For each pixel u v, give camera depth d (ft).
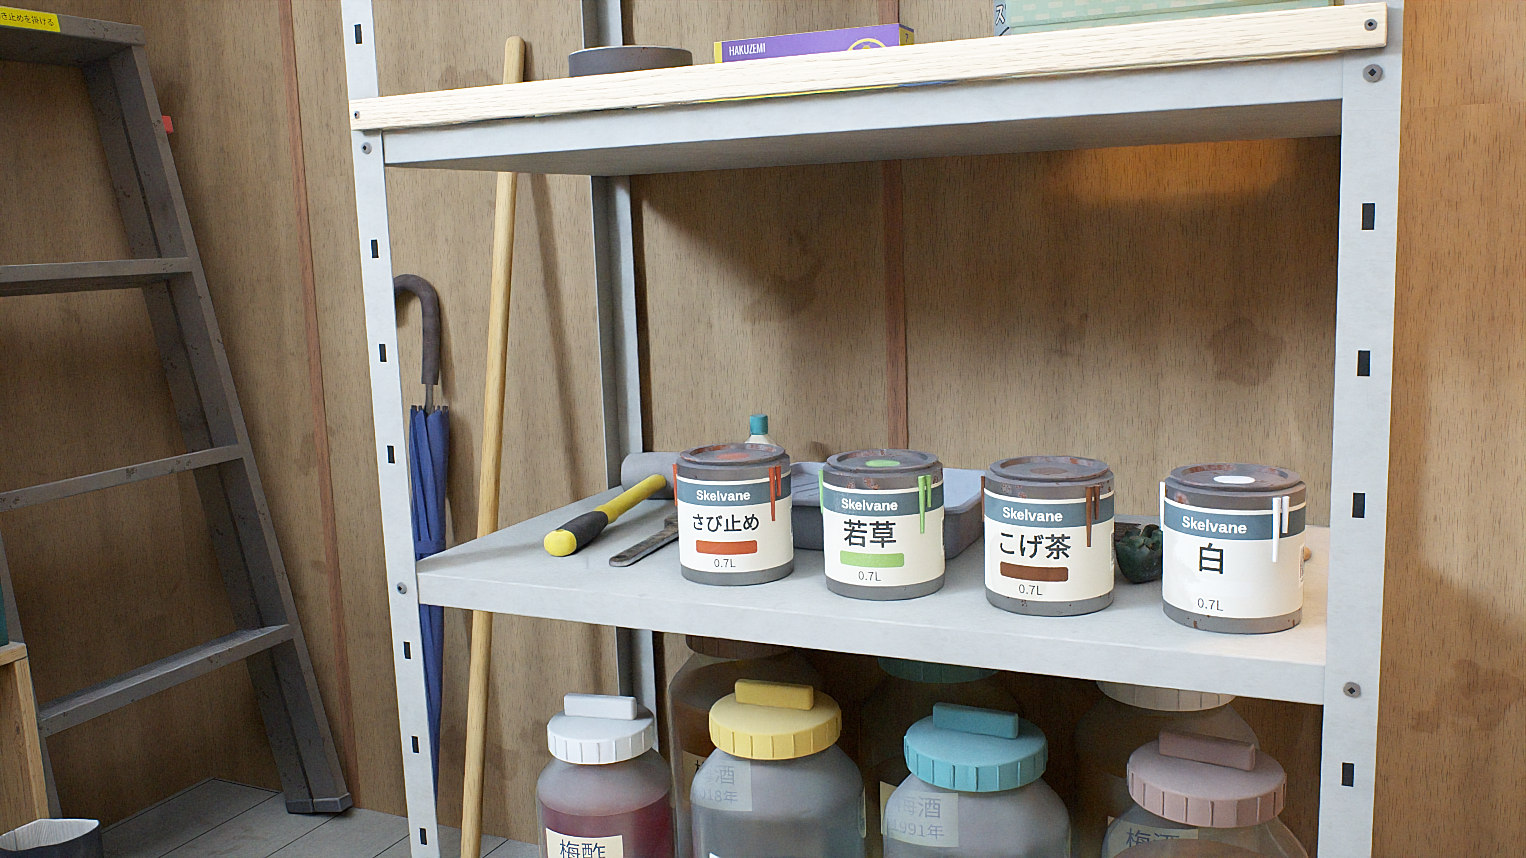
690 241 5.229
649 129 3.527
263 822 6.379
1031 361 4.715
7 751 4.827
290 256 6.145
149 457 6.546
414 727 4.218
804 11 4.875
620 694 5.523
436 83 5.636
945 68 3.110
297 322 6.190
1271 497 3.173
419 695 4.187
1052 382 4.694
